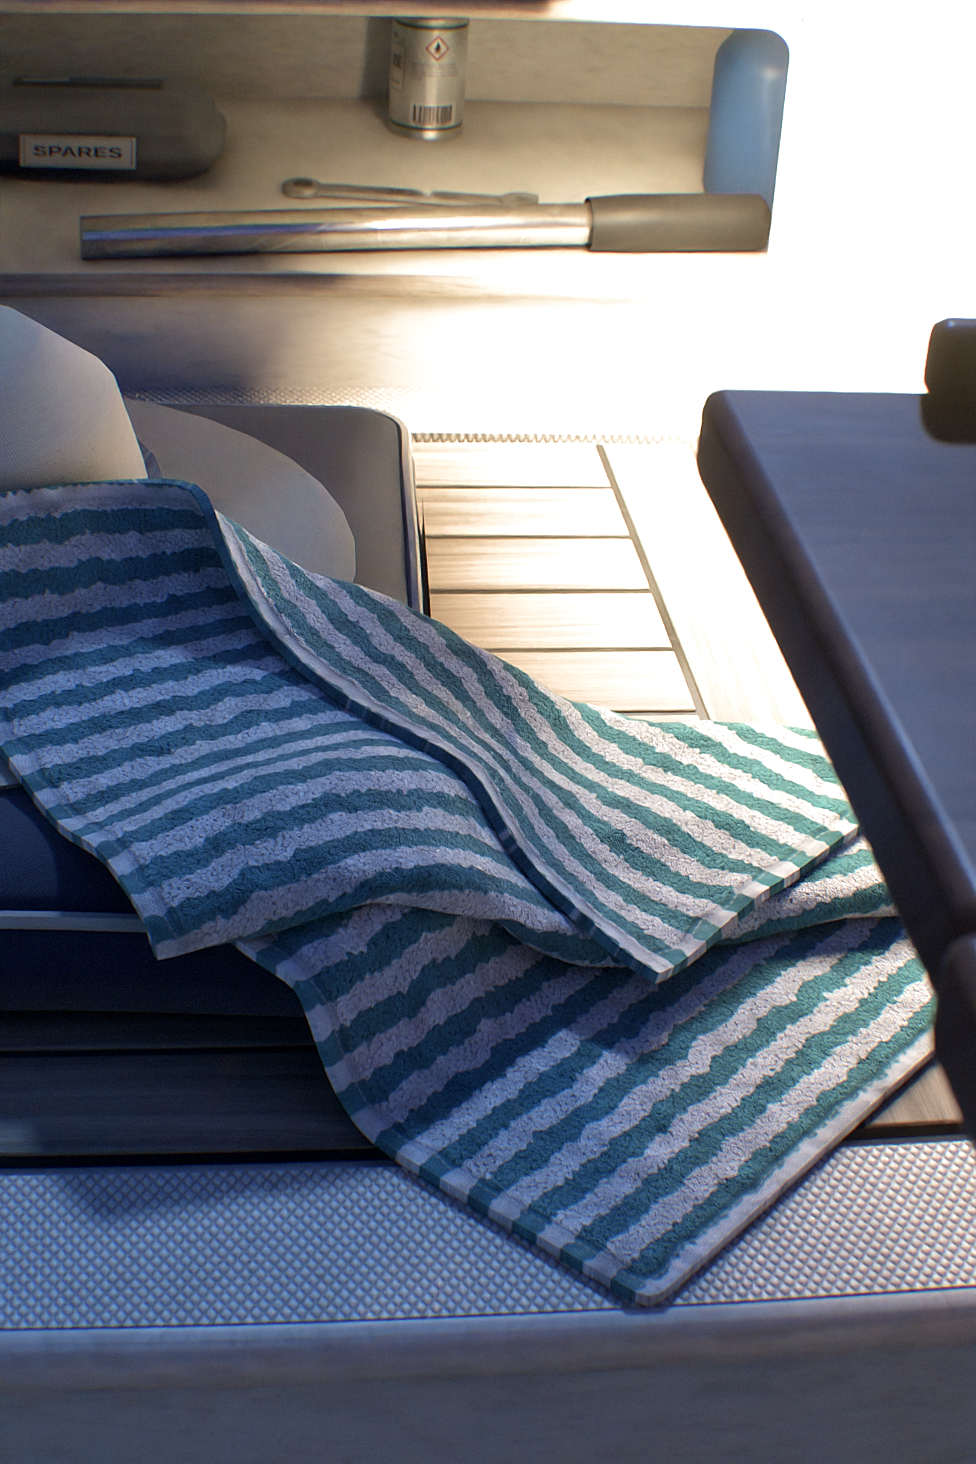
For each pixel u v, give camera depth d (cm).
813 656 42.6
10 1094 74.2
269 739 81.3
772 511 46.1
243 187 135.9
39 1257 68.2
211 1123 73.8
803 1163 73.3
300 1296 67.7
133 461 90.1
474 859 77.7
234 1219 70.2
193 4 109.7
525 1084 75.8
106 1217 69.8
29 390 85.5
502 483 113.3
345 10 110.9
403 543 97.9
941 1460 73.8
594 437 118.8
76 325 117.8
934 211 120.7
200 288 116.8
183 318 118.4
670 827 84.9
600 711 91.1
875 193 119.8
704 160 139.5
